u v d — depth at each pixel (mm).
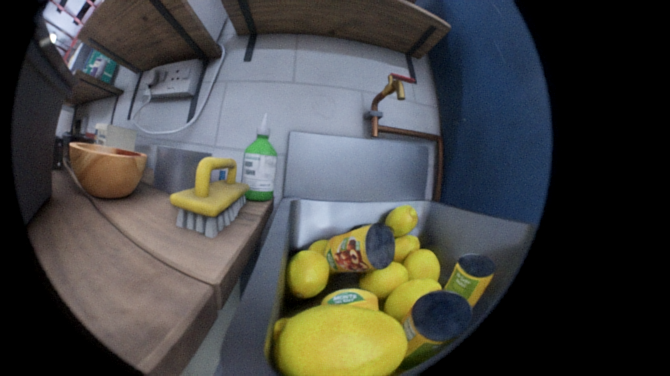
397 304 87
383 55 408
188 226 133
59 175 72
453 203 251
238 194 203
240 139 412
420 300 56
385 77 398
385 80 397
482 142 177
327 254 225
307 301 167
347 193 356
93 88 373
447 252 161
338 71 412
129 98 488
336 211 333
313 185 367
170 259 78
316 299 171
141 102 473
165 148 236
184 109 442
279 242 144
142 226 104
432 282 79
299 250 319
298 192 368
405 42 347
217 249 112
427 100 375
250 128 413
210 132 422
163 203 179
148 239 89
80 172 81
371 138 381
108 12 141
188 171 249
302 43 435
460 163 253
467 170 223
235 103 426
